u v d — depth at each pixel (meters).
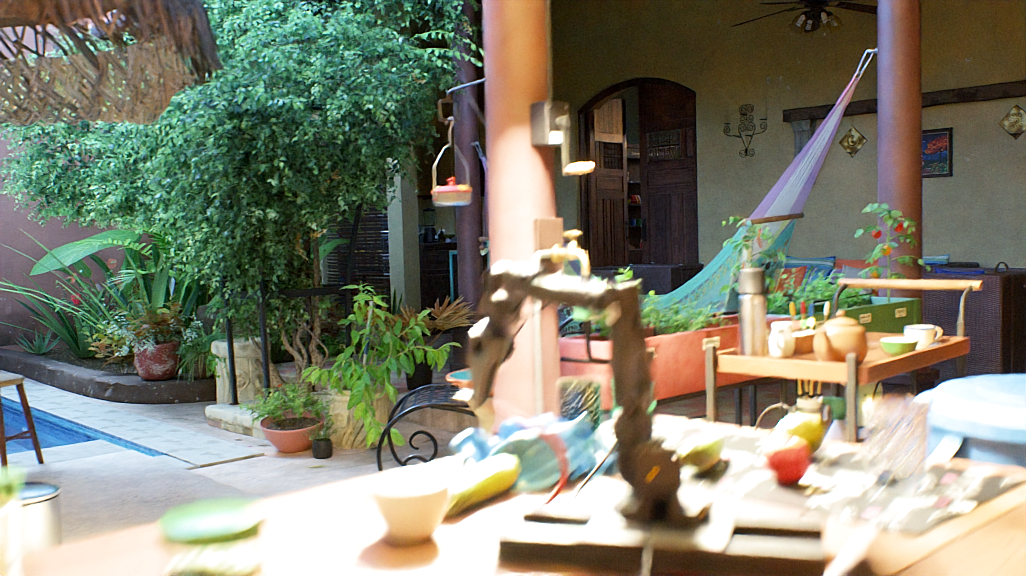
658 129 11.288
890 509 1.182
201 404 7.688
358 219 6.867
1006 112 8.373
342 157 6.365
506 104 2.754
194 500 4.212
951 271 6.954
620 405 1.072
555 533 1.035
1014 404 1.936
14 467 4.938
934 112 8.823
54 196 8.189
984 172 8.536
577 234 2.697
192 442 6.158
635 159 14.142
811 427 1.441
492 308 1.164
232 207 6.640
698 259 10.900
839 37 9.448
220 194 6.409
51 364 9.116
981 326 6.091
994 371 6.051
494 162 2.791
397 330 6.102
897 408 1.230
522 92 2.746
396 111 6.925
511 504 1.257
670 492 1.028
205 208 6.022
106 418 7.086
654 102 11.307
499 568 1.019
